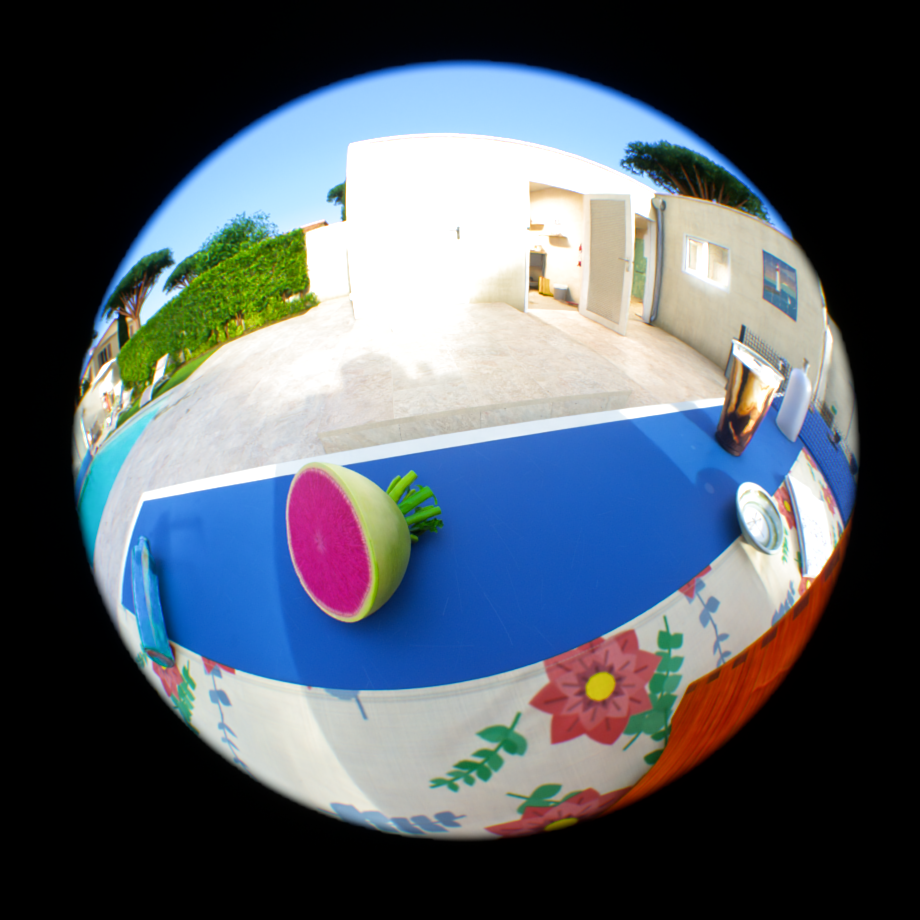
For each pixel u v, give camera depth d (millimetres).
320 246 4716
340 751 68
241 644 112
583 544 189
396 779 57
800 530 123
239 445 1520
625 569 169
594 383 1673
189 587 131
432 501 224
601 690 104
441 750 81
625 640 127
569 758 67
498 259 3021
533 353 2010
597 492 225
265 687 91
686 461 248
